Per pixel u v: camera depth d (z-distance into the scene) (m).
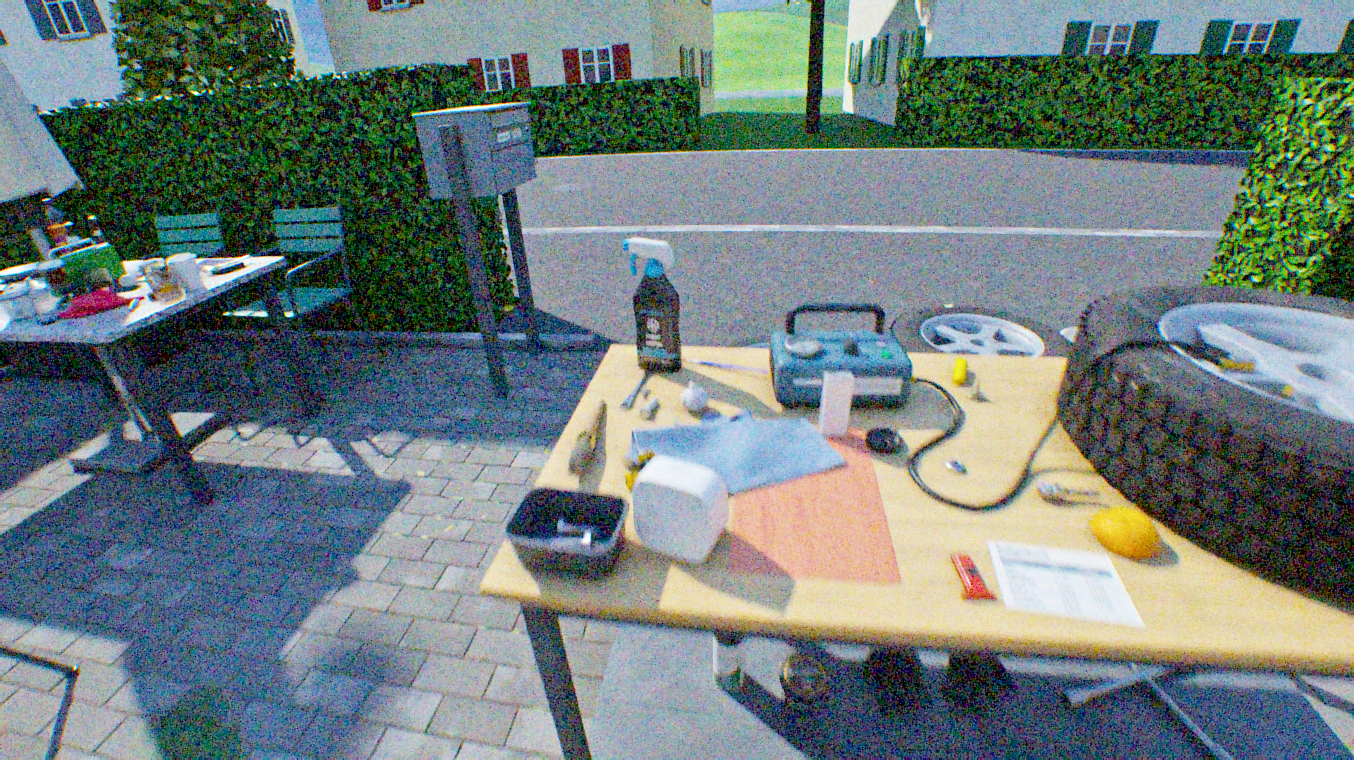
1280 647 0.539
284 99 2.733
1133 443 0.713
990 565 0.669
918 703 1.039
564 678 0.823
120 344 1.709
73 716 1.300
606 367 1.193
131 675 1.400
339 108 2.723
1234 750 0.929
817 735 1.025
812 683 1.038
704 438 0.919
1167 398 0.661
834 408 0.902
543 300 3.748
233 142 2.887
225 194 3.061
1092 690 1.032
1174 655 0.557
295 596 1.628
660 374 1.153
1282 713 0.975
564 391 2.654
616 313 3.471
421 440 2.349
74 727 1.275
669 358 1.138
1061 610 0.603
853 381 0.966
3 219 3.176
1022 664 1.115
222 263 2.187
